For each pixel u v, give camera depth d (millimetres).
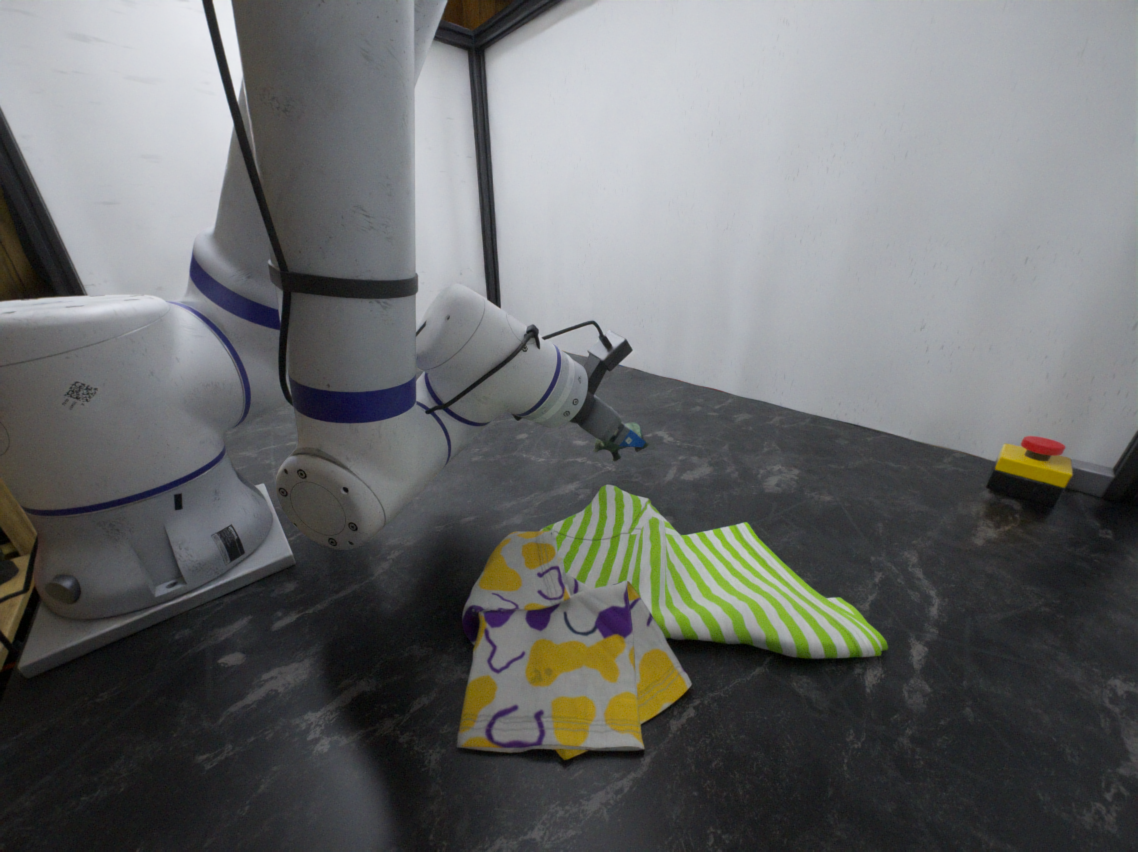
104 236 930
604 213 1136
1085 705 323
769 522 539
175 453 403
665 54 897
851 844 250
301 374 301
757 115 803
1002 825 257
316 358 291
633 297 1145
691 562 458
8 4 768
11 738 311
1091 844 249
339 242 260
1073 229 561
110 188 913
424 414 431
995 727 309
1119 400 573
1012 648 369
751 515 553
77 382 337
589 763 291
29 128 821
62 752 302
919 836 253
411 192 286
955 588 433
